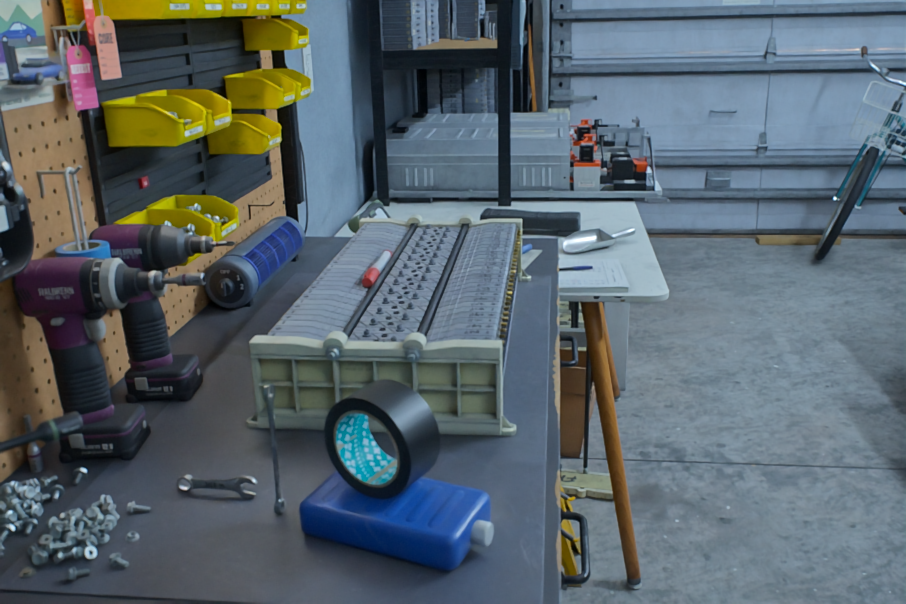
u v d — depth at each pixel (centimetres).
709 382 321.6
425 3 284.5
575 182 271.8
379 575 73.9
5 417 90.1
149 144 106.8
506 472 89.6
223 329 132.5
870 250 483.3
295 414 99.1
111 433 92.8
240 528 81.1
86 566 76.0
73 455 93.6
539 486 86.9
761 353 346.7
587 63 500.2
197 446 96.6
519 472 89.6
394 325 103.5
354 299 113.1
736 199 514.3
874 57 482.1
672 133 506.9
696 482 255.1
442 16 341.8
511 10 248.4
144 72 118.8
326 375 98.8
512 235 140.0
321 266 163.7
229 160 150.3
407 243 141.5
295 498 85.8
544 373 113.4
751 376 325.8
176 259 103.2
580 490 247.2
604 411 203.0
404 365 97.3
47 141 96.8
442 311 108.0
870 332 365.6
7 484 84.0
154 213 117.4
